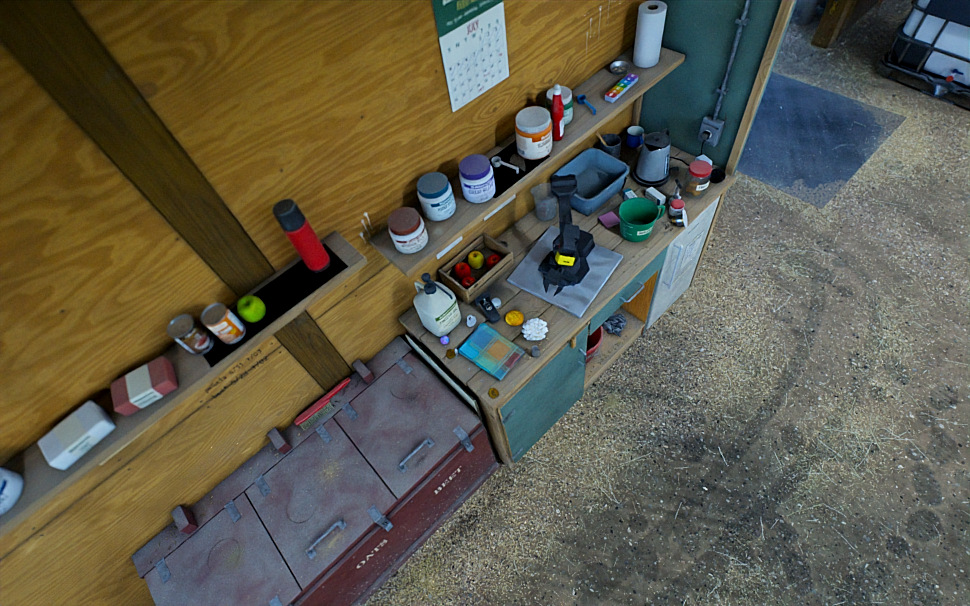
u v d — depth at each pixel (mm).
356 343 2160
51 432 1363
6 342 1224
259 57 1253
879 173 3471
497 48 1765
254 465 2078
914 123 3689
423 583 2444
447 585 2424
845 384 2692
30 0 929
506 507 2587
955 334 2760
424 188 1774
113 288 1327
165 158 1235
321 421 2148
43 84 1007
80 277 1256
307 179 1542
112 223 1237
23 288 1184
